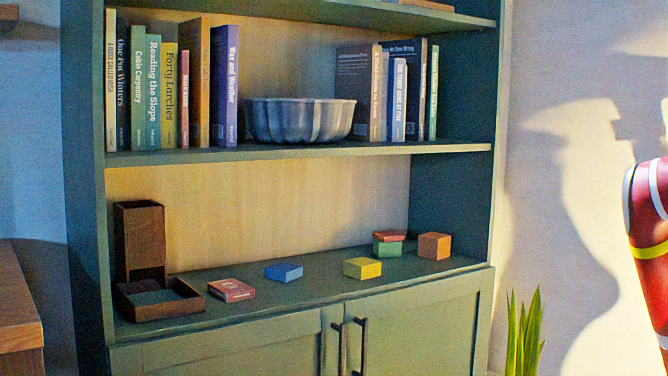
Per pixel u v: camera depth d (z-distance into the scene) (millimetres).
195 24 1128
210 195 1383
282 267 1349
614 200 1718
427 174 1688
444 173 1632
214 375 1080
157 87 1063
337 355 1242
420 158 1708
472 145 1442
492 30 1448
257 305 1164
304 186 1537
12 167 1138
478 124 1515
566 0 1795
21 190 1155
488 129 1488
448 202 1627
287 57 1450
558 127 1868
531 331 1711
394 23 1442
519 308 2052
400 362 1372
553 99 1875
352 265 1366
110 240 1253
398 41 1485
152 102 1062
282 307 1164
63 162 1176
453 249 1623
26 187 1160
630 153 1663
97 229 925
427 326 1408
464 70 1539
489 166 1495
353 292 1268
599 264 1775
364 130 1393
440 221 1658
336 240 1625
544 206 1938
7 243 1095
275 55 1429
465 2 1513
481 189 1523
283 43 1437
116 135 1037
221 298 1190
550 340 1946
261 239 1483
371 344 1307
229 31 1118
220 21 1330
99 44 883
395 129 1412
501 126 2023
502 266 2107
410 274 1404
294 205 1527
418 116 1447
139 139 1046
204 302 1110
